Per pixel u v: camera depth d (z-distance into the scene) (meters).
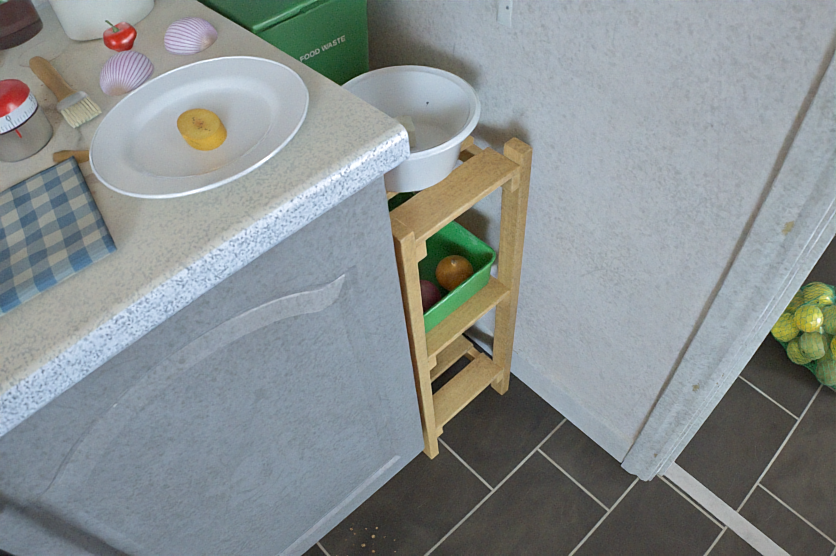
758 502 1.149
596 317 1.012
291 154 0.492
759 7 0.505
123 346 0.417
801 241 0.606
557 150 0.843
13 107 0.483
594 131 0.766
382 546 1.148
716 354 0.816
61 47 0.655
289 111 0.500
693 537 1.118
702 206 0.700
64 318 0.397
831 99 0.488
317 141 0.500
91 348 0.396
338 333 0.681
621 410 1.125
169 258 0.427
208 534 0.731
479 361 1.265
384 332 0.753
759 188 0.621
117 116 0.515
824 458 1.194
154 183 0.454
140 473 0.567
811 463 1.190
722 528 1.124
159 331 0.482
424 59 0.950
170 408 0.547
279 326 0.597
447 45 0.885
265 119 0.515
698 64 0.591
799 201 0.578
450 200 0.773
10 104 0.480
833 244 1.567
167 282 0.418
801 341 1.261
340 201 0.503
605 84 0.705
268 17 0.724
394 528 1.170
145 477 0.576
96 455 0.508
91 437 0.497
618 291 0.925
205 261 0.432
